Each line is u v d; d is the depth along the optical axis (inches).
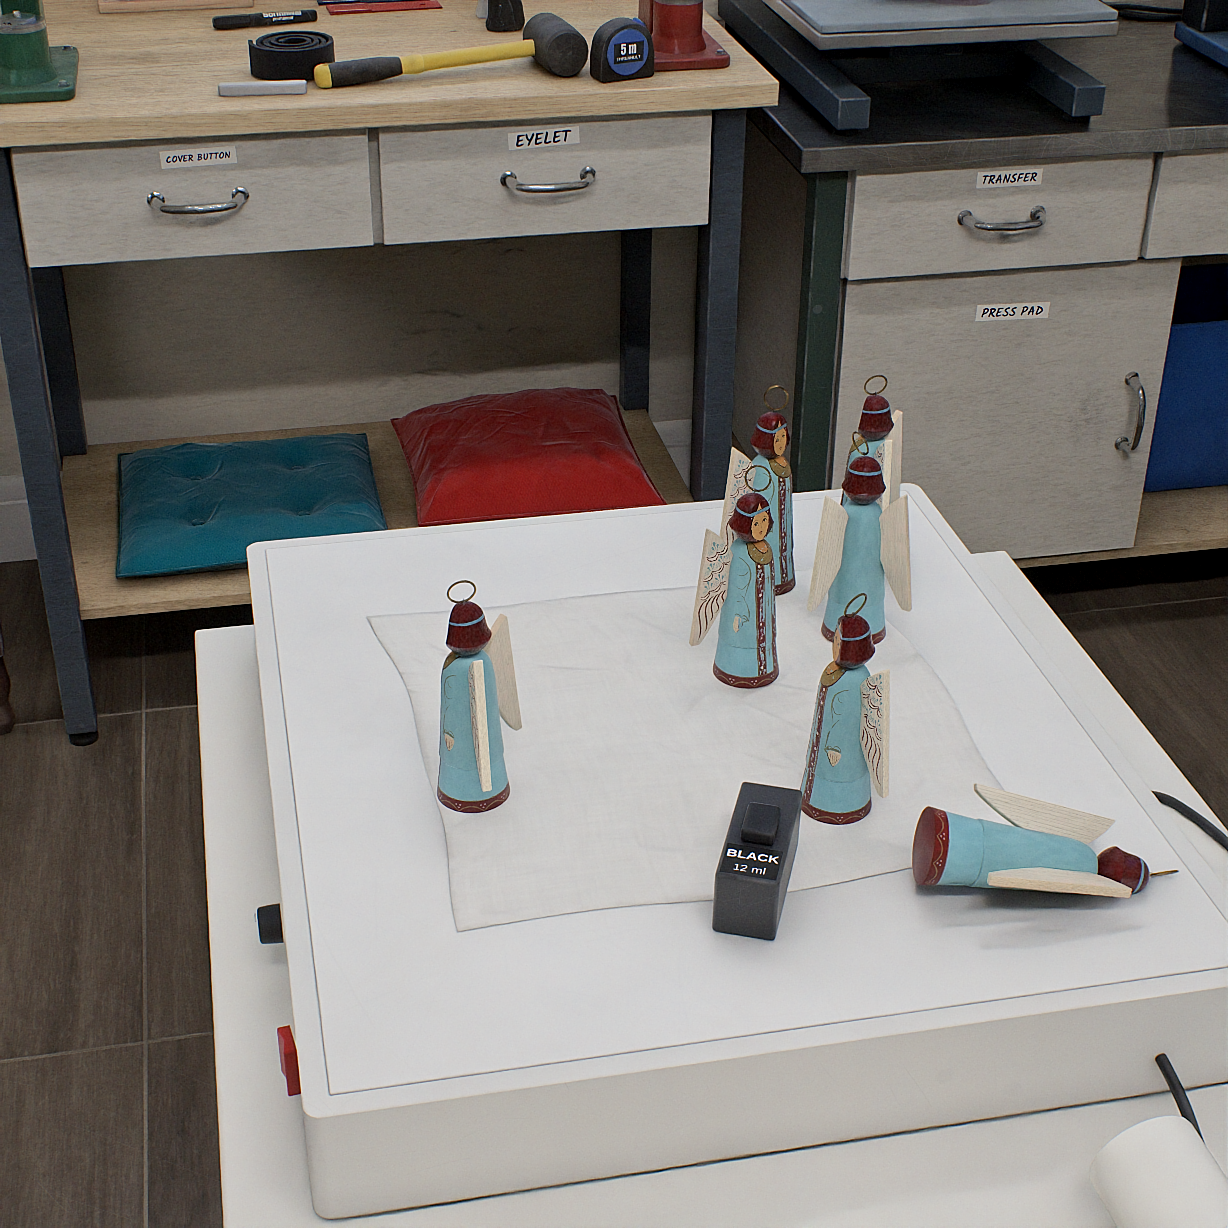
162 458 108.54
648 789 40.28
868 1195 34.53
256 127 85.65
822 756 38.71
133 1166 76.48
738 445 118.57
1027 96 97.58
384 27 97.55
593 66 89.13
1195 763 100.79
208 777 45.32
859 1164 35.16
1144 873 37.22
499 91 87.80
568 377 120.40
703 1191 34.58
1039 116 94.59
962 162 91.79
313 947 35.99
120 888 91.32
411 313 116.11
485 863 38.11
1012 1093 35.60
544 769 40.87
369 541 49.50
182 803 97.14
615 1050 33.70
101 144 85.41
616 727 42.25
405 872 37.90
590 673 44.12
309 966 35.55
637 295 115.33
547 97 87.66
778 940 36.24
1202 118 94.51
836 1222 33.99
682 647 45.12
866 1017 34.49
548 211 91.26
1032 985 35.22
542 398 109.66
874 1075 34.60
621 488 104.24
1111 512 105.87
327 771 40.80
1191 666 108.93
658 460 113.16
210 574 101.20
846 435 99.93
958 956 35.89
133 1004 84.48
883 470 46.29
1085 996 35.01
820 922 36.70
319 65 87.79
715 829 39.12
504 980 35.23
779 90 98.17
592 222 91.99
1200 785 99.11
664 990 35.03
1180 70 102.00
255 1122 35.93
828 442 100.87
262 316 114.28
